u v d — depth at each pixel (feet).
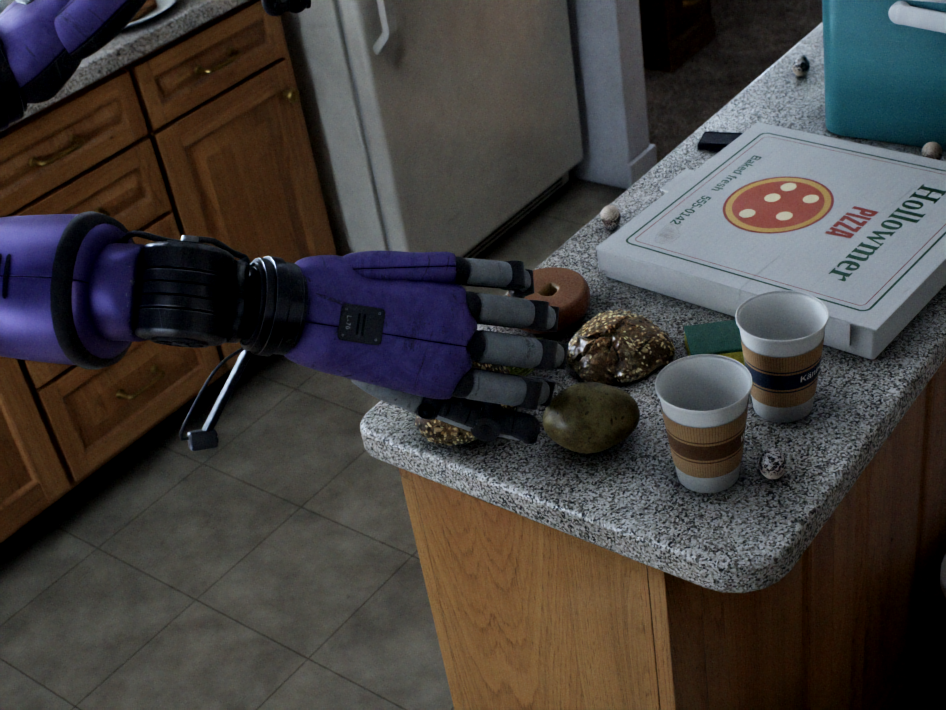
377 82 9.558
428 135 10.174
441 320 4.006
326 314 3.973
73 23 3.381
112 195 8.674
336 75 9.698
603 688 4.829
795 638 5.496
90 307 3.825
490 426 4.189
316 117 10.097
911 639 7.070
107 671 8.143
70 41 3.389
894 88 5.719
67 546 9.159
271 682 7.875
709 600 4.655
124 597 8.659
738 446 4.128
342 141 10.066
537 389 4.207
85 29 3.387
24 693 8.095
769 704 5.429
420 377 4.019
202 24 8.790
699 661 4.679
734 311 4.964
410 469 4.688
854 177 5.402
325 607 8.316
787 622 5.338
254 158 9.579
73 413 8.910
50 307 3.759
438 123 10.232
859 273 4.838
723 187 5.491
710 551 4.011
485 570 4.878
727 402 4.237
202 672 8.021
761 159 5.637
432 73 10.018
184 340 3.812
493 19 10.435
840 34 5.714
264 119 9.562
